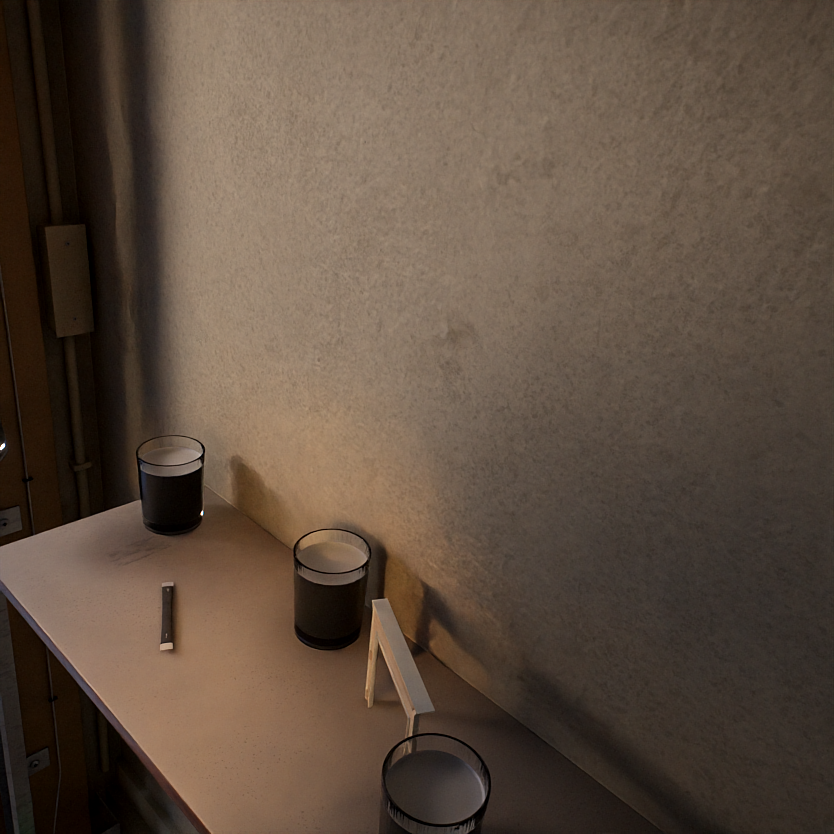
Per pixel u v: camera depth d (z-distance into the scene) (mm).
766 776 606
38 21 1039
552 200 612
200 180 939
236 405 1006
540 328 649
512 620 754
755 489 556
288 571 954
